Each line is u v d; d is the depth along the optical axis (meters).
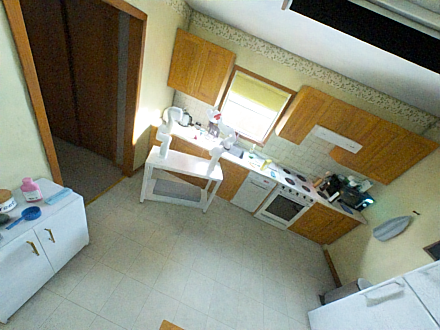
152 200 2.309
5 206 0.935
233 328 1.492
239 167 2.395
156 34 1.678
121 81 1.861
